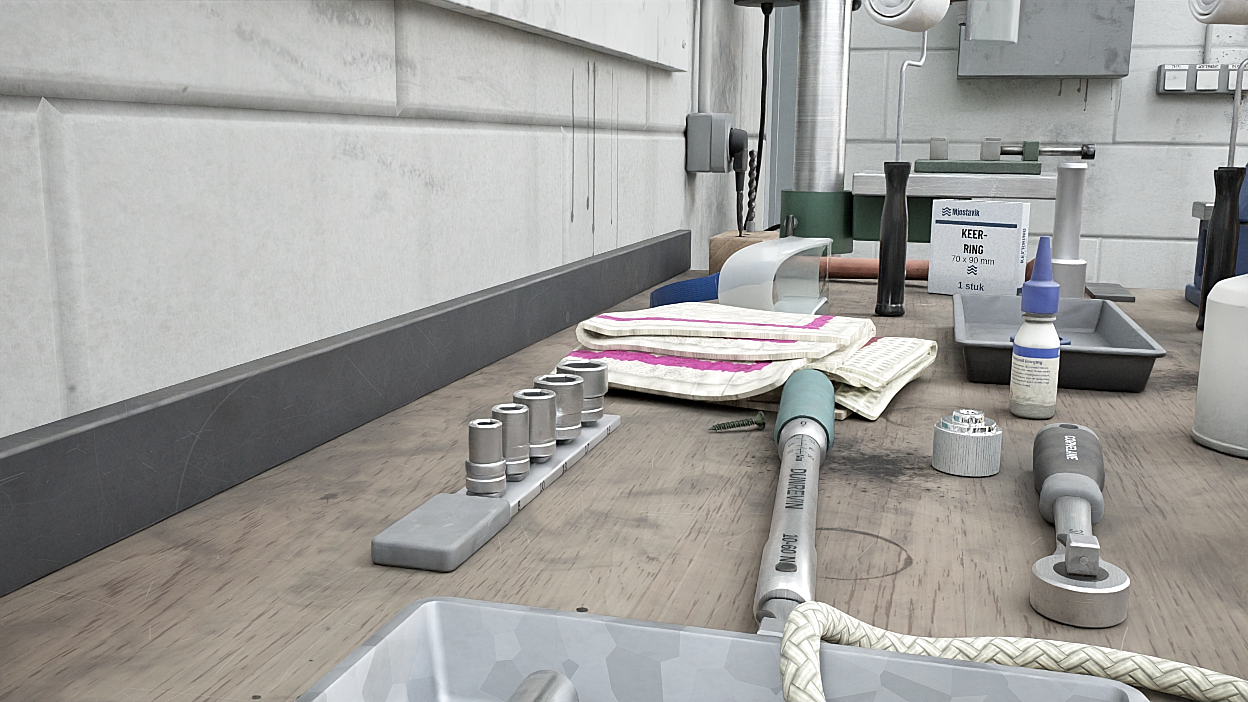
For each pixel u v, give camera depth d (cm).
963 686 27.7
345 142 62.9
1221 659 35.2
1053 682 27.2
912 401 70.3
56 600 38.6
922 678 28.0
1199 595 40.2
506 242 87.2
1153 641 36.4
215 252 52.2
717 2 159.4
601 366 60.3
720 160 144.1
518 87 87.7
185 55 49.4
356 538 44.9
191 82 49.9
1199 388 61.0
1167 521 48.2
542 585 40.4
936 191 151.0
